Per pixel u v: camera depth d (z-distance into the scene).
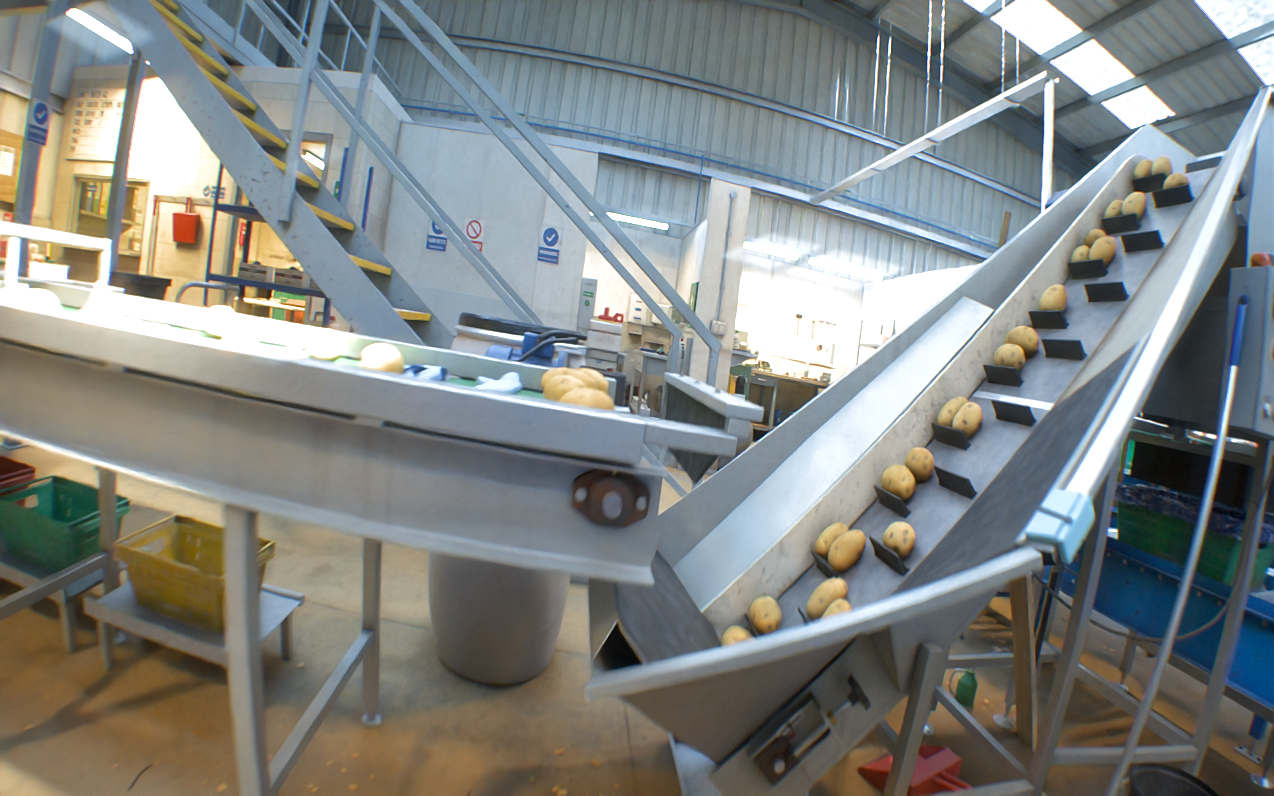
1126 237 1.352
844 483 1.476
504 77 8.319
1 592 1.158
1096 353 1.158
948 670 2.210
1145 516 1.683
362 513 0.749
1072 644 1.194
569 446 0.726
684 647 1.001
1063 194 1.735
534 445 0.720
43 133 2.061
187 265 4.045
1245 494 1.286
